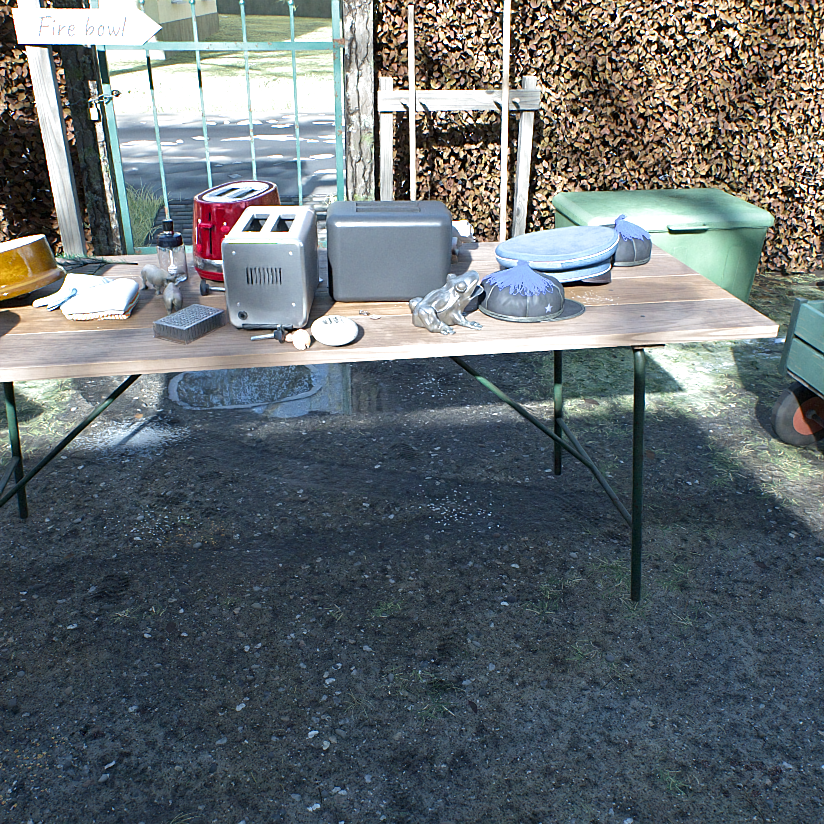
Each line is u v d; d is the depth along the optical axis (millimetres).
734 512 2460
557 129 3902
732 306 1837
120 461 2688
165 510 2441
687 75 3962
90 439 2816
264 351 1587
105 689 1821
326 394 3142
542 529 2373
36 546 2279
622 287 1946
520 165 3663
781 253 4872
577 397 3139
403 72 3680
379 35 3590
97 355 1563
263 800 1577
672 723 1751
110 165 3613
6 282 1722
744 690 1836
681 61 3911
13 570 2186
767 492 2559
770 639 1981
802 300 2519
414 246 1765
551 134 4245
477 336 1665
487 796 1589
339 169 3758
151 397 3105
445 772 1637
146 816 1544
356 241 1753
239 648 1937
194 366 1566
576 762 1661
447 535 2343
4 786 1599
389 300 1822
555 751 1684
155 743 1693
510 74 3769
